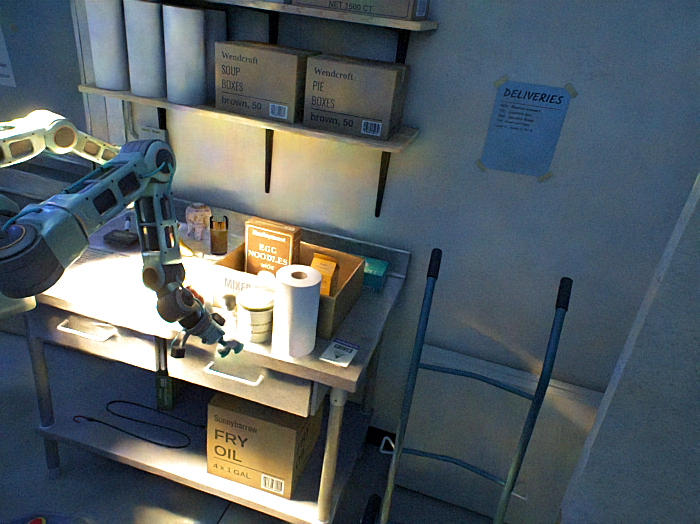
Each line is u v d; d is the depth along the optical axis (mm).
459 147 1791
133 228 2119
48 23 2192
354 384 1431
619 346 1904
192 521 2005
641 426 824
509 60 1646
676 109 1573
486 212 1852
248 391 1574
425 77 1736
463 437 2089
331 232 2064
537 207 1794
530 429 1444
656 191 1672
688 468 827
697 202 683
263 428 1723
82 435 1982
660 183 1660
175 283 1221
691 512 854
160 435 2015
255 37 1851
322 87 1582
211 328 1260
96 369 2687
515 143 1733
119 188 1082
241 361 1536
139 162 1116
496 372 2020
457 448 2110
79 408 2097
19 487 2077
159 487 2119
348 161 1927
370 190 1946
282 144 1978
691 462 821
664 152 1624
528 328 1979
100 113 2158
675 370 774
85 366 2699
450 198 1869
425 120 1789
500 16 1607
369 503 1922
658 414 808
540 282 1895
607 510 903
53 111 2356
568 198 1754
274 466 1778
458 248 1934
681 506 855
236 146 2038
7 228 904
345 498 2162
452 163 1819
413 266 2017
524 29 1602
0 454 2200
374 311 1755
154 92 1753
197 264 1911
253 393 1571
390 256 1982
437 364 2034
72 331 1635
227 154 2064
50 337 1733
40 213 943
